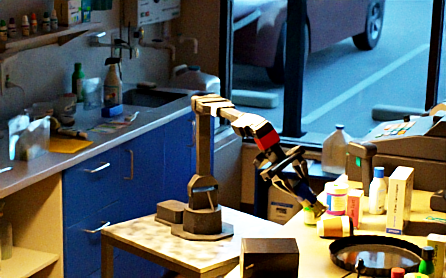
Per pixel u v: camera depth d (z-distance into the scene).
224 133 5.649
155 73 5.771
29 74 4.584
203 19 5.812
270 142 2.807
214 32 5.801
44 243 3.985
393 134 3.583
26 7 4.511
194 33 5.857
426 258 2.586
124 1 5.310
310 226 3.108
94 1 4.909
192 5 5.822
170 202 3.332
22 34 4.271
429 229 3.109
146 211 4.582
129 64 5.463
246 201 5.961
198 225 3.152
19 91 4.526
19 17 4.470
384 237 2.963
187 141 4.913
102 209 4.191
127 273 4.479
